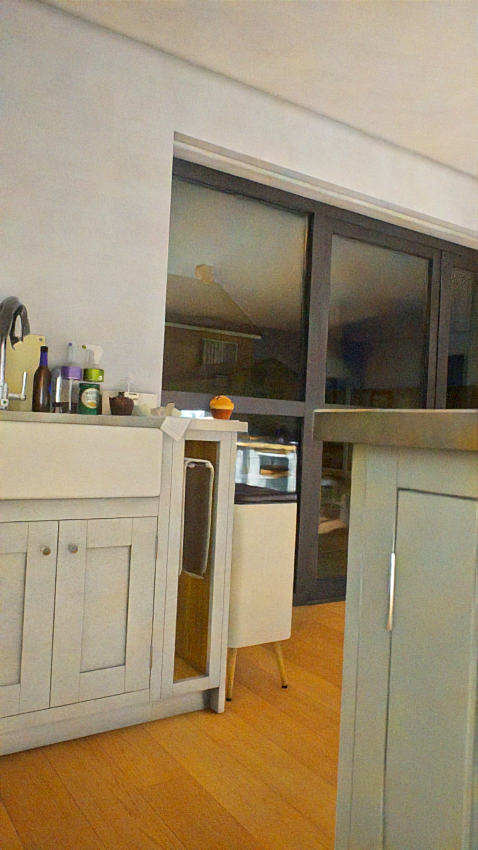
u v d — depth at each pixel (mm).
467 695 498
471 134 3142
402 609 556
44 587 1699
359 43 2454
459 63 2554
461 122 3028
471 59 2523
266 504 2154
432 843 519
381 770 568
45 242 2329
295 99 2891
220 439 1994
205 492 2035
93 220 2427
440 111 2935
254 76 2719
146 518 1859
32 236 2303
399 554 562
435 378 3856
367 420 561
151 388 2572
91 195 2421
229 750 1781
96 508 1775
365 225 3501
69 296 2381
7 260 2257
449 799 507
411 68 2604
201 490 2053
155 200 2566
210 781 1620
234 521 2106
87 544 1763
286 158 2921
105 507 1789
